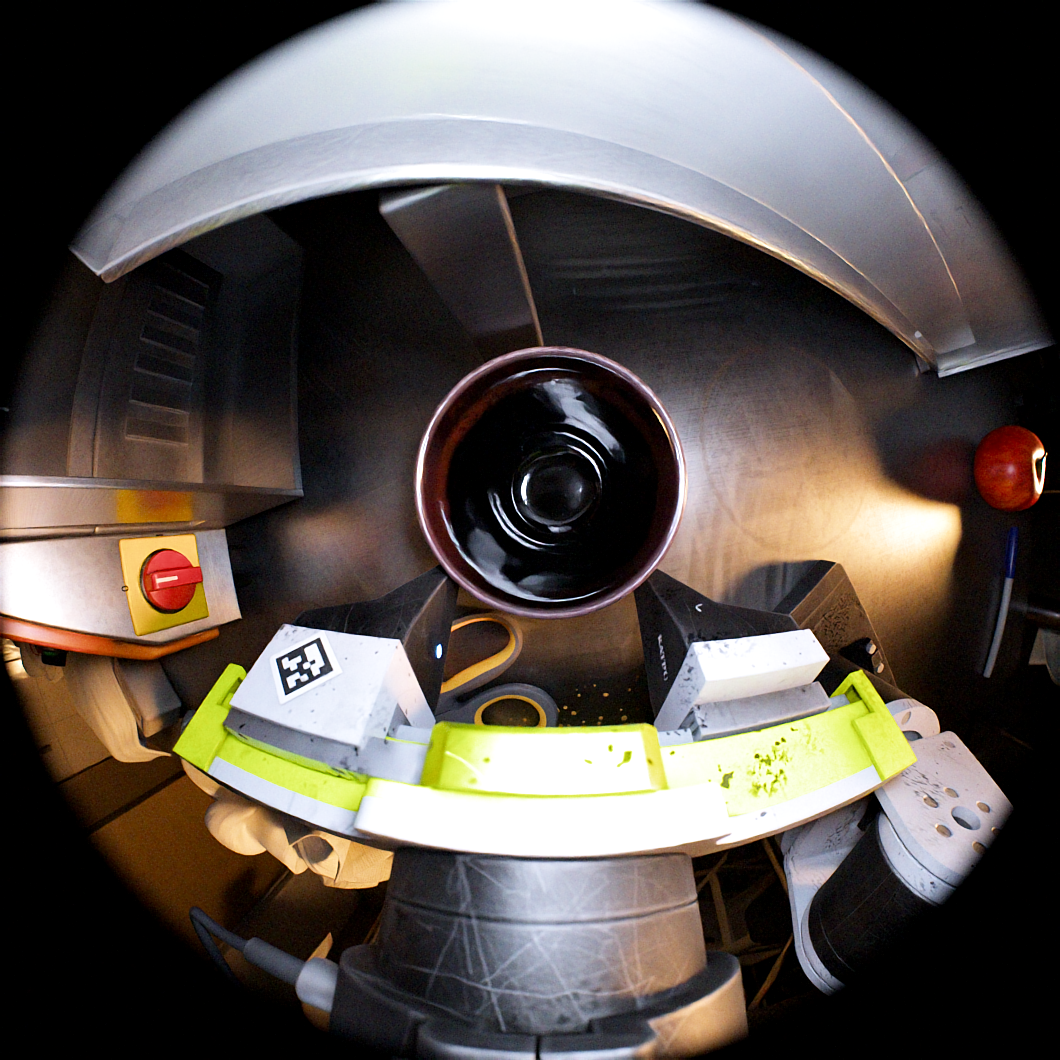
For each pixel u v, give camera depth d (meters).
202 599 0.136
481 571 0.116
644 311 0.159
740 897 0.683
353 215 0.180
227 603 0.157
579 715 0.172
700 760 0.055
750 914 0.880
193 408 0.135
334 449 0.186
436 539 0.109
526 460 0.157
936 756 0.052
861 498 0.146
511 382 0.113
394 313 0.177
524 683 0.175
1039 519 0.562
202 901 0.362
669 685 0.082
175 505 0.094
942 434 0.130
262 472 0.154
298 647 0.066
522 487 0.159
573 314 0.164
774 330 0.149
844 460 0.147
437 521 0.112
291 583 0.195
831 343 0.143
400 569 0.182
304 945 0.600
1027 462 0.071
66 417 0.057
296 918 0.685
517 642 0.161
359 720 0.053
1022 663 0.589
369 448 0.182
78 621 0.058
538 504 0.160
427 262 0.059
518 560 0.138
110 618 0.077
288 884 0.787
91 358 0.061
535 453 0.157
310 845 0.153
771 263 0.145
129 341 0.085
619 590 0.102
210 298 0.134
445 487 0.120
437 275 0.064
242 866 0.629
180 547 0.126
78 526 0.061
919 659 0.139
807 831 0.074
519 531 0.155
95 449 0.074
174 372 0.121
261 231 0.117
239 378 0.156
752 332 0.151
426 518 0.109
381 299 0.178
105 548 0.080
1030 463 0.069
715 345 0.154
